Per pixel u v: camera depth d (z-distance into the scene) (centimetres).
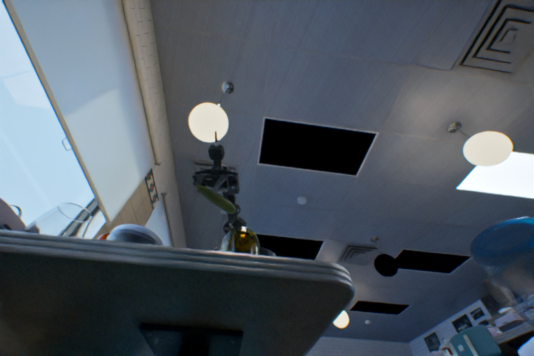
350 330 586.9
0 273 35.6
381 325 559.3
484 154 184.6
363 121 228.4
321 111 223.1
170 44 190.3
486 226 322.2
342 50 189.6
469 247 353.8
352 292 36.1
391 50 188.7
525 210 300.5
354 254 370.3
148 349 59.1
